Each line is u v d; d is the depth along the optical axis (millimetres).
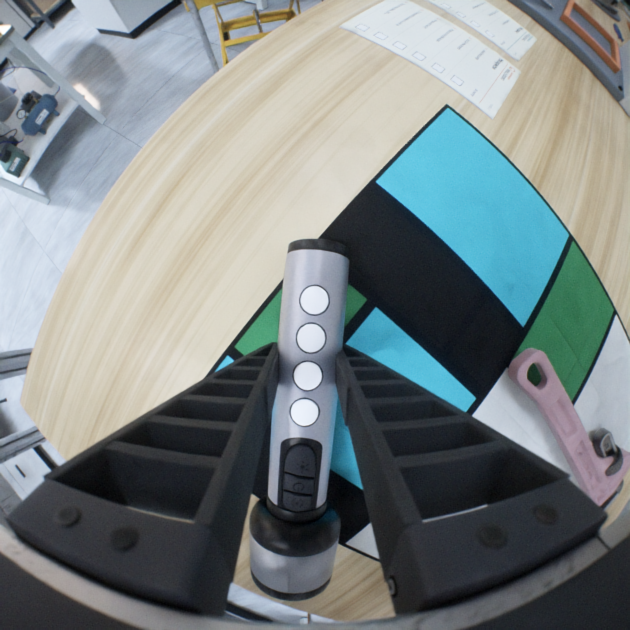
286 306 124
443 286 154
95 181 1006
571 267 157
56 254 1003
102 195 1010
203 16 1001
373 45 151
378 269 152
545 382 143
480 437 55
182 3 989
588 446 140
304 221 151
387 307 153
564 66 158
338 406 153
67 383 147
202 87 147
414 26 150
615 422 163
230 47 1016
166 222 148
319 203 151
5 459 336
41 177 986
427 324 154
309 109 150
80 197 1004
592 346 159
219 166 149
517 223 155
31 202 987
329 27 149
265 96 149
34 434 453
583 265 158
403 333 153
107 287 148
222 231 150
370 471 54
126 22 822
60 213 1000
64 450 147
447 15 152
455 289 154
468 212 154
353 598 157
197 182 149
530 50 156
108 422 149
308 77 150
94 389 148
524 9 150
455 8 151
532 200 155
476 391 155
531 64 156
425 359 154
